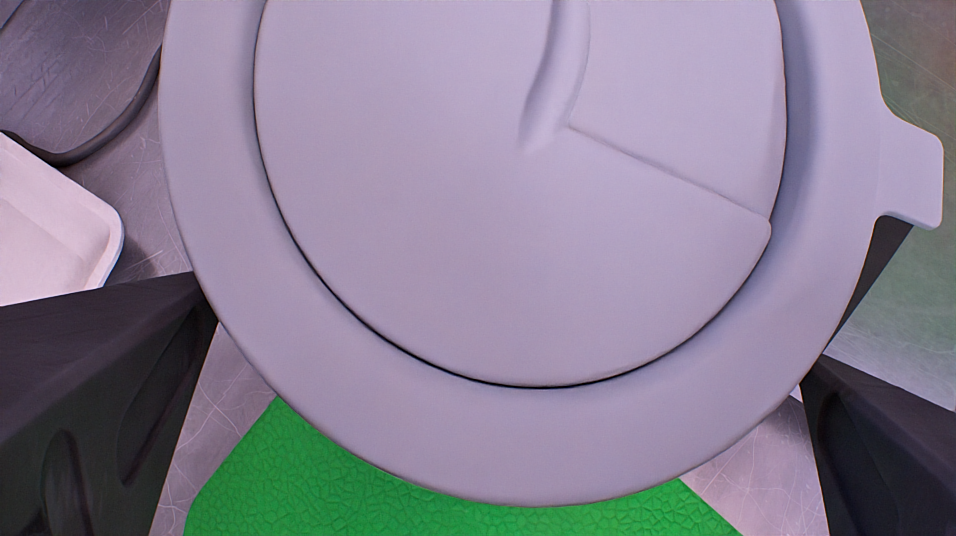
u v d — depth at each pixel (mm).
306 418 73
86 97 403
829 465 89
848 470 84
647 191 83
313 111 82
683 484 304
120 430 70
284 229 80
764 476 306
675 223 82
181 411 85
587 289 81
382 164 82
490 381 79
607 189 83
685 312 81
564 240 81
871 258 209
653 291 81
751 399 76
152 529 310
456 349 79
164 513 313
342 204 81
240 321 74
